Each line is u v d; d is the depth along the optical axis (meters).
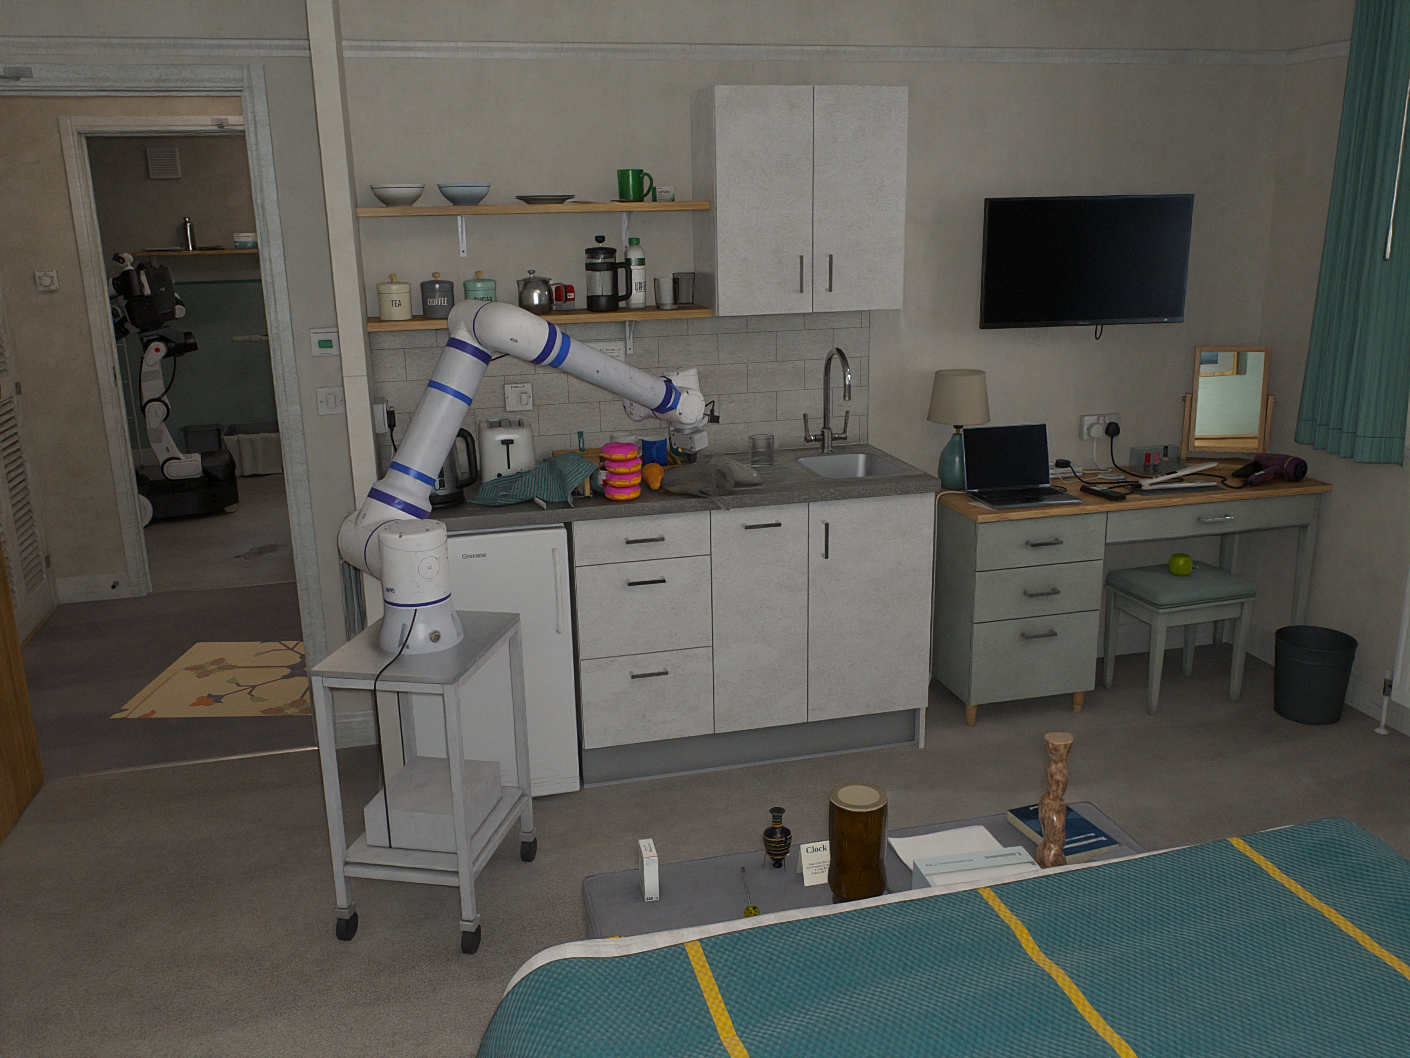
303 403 3.670
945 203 4.012
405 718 3.202
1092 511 3.868
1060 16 3.947
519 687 3.111
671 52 3.662
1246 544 4.603
